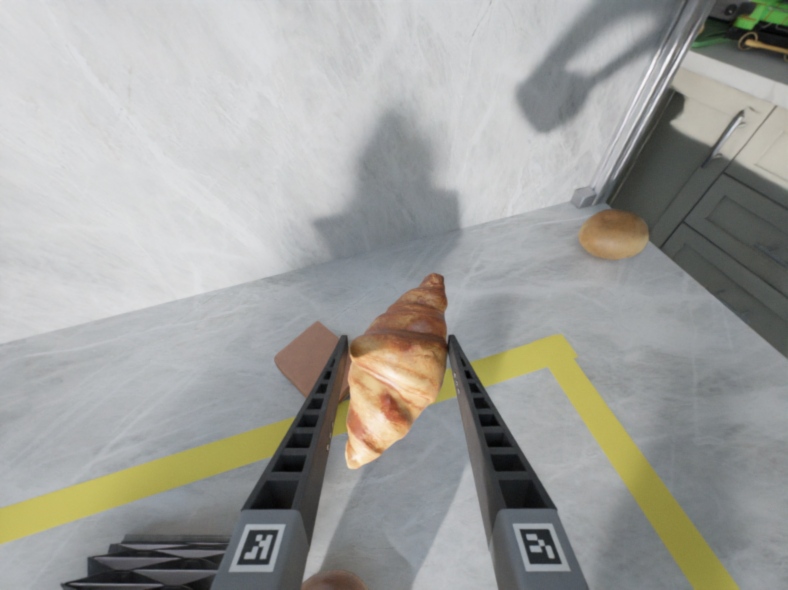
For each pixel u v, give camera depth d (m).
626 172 1.100
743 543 0.312
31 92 0.300
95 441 0.402
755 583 0.295
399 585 0.307
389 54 0.361
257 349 0.469
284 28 0.319
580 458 0.363
